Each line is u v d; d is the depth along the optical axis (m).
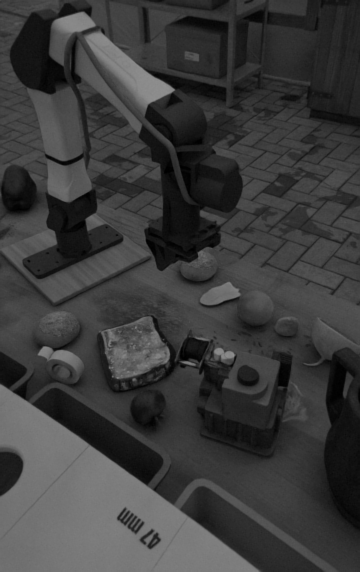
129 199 2.877
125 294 0.998
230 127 3.563
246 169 3.103
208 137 3.455
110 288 1.014
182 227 0.809
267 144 3.346
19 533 0.512
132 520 0.515
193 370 0.849
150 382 0.824
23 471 0.559
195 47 3.778
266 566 0.621
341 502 0.646
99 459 0.565
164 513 0.519
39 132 3.566
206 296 0.979
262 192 2.899
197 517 0.651
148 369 0.819
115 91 0.723
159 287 1.012
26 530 0.514
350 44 3.221
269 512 0.673
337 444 0.626
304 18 3.692
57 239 1.049
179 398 0.807
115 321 0.941
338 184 2.927
